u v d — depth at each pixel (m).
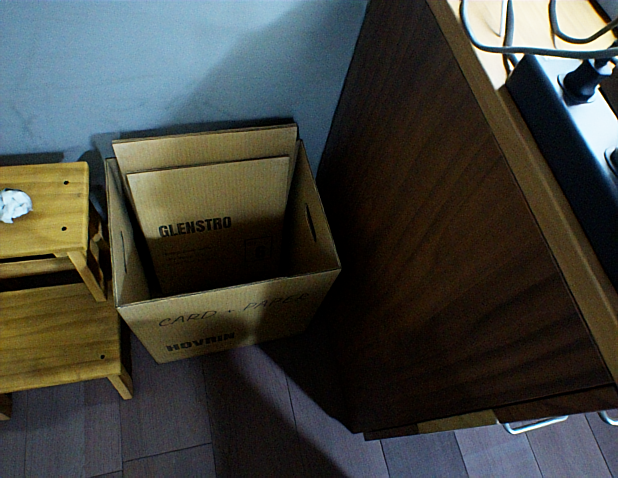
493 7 0.460
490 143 0.415
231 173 0.817
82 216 0.657
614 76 0.405
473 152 0.443
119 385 0.874
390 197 0.647
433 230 0.539
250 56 0.684
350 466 0.967
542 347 0.381
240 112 0.793
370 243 0.747
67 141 0.761
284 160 0.830
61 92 0.665
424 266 0.573
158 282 1.075
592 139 0.331
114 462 0.892
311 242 0.859
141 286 0.911
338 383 1.046
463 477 0.997
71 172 0.687
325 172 0.949
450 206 0.496
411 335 0.636
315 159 0.980
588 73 0.335
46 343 0.770
